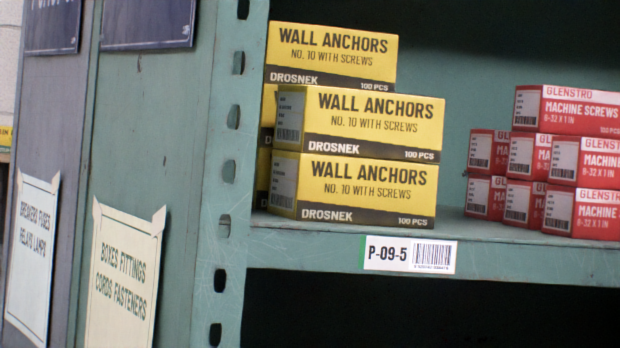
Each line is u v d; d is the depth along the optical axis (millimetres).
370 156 1268
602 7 1774
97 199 1542
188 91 1252
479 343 1750
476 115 1736
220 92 1184
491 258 1257
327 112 1256
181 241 1239
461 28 1727
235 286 1195
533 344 1769
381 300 1715
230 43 1185
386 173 1273
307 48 1358
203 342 1190
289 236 1209
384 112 1270
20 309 1881
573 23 1765
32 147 1916
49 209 1754
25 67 2011
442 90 1724
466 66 1730
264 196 1354
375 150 1269
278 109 1315
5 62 3969
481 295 1748
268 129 1352
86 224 1582
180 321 1215
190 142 1235
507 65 1744
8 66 3971
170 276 1262
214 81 1183
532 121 1413
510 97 1747
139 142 1395
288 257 1209
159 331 1282
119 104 1481
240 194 1193
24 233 1896
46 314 1727
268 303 1679
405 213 1279
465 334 1745
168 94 1311
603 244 1286
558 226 1347
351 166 1264
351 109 1262
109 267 1450
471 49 1731
